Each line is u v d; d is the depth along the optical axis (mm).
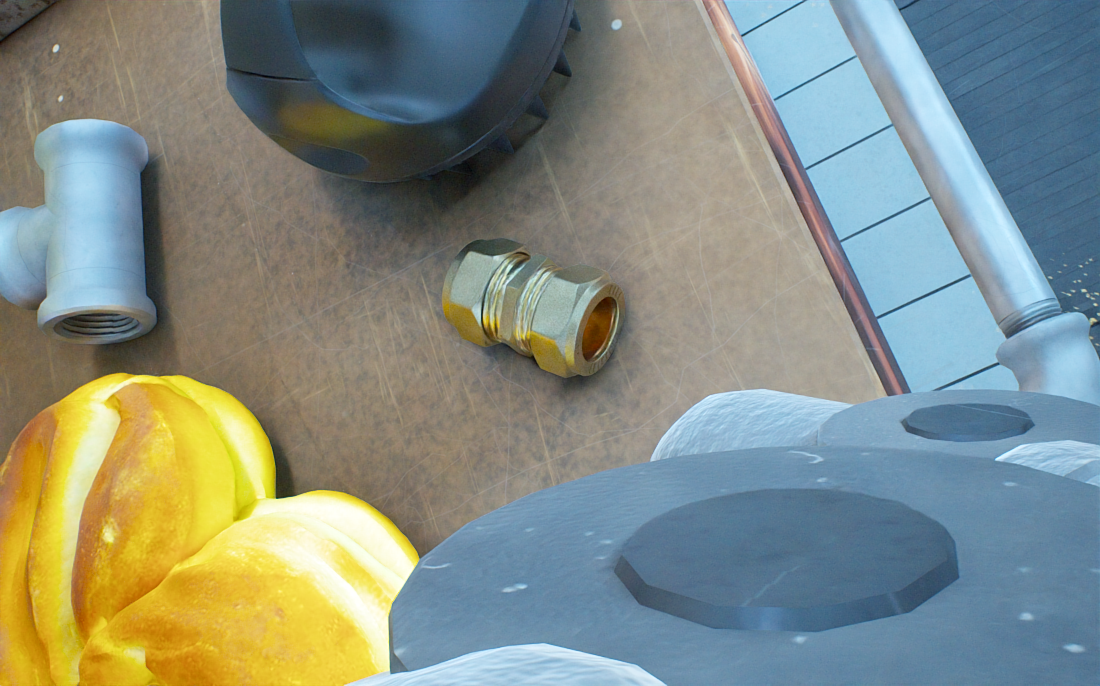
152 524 252
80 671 245
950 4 1148
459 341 279
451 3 243
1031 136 1086
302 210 309
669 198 263
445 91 244
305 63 231
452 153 256
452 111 244
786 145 263
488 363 274
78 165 311
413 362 283
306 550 245
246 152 322
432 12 244
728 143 260
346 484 283
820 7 1213
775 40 1227
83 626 252
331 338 295
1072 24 1093
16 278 316
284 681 225
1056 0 1104
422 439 277
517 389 269
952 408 96
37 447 278
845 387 237
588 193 272
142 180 337
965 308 1082
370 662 228
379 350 288
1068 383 300
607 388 259
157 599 240
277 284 307
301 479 290
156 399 268
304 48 257
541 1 244
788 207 250
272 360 302
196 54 339
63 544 264
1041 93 1091
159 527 252
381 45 248
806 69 1204
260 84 239
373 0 247
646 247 263
